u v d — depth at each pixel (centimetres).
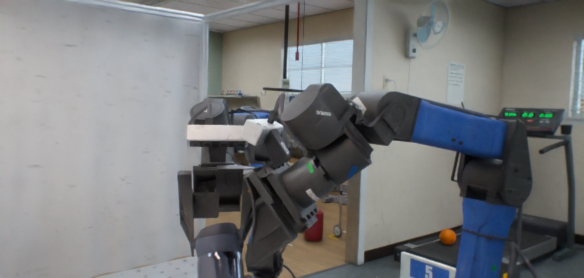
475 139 66.2
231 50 943.4
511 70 506.3
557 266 389.9
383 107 57.1
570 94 462.9
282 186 57.6
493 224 68.9
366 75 369.1
